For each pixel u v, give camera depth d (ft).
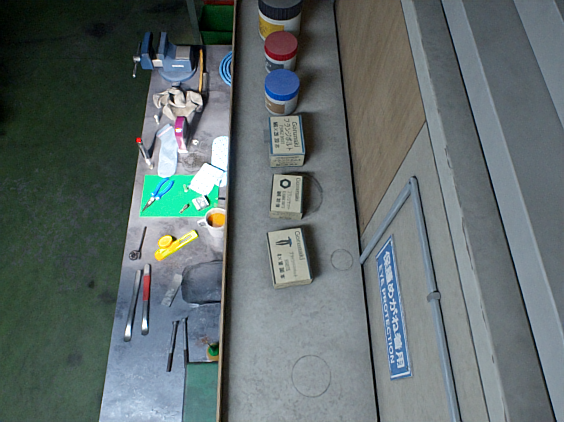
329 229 2.205
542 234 0.940
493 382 0.904
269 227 2.194
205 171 5.187
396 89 1.608
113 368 4.196
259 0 2.552
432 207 1.261
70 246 7.634
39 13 10.196
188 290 4.576
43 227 7.771
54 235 7.713
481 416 0.974
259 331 1.960
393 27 1.641
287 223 2.209
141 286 4.572
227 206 2.154
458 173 1.110
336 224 2.219
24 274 7.370
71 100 9.081
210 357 3.984
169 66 5.728
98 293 7.284
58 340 6.914
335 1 2.968
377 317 1.877
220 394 1.774
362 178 2.170
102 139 8.677
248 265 2.099
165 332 4.372
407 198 1.481
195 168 5.253
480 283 0.979
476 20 1.241
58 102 9.042
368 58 2.037
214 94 5.784
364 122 2.123
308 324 1.985
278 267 1.997
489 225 1.047
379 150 1.849
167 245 4.687
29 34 9.878
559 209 0.971
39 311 7.104
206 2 8.660
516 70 1.159
